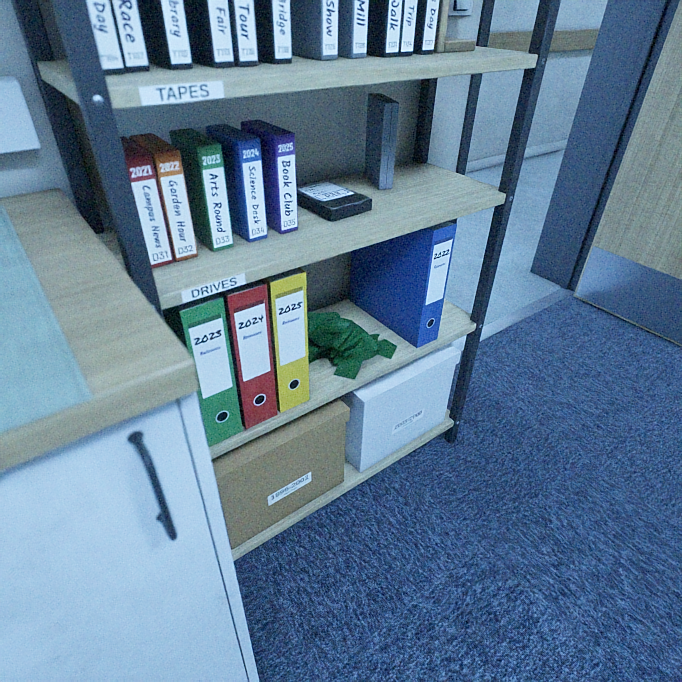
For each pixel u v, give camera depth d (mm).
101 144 528
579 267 2233
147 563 555
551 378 1777
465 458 1464
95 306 494
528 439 1531
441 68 762
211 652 752
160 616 622
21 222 665
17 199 735
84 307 492
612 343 1964
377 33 777
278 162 768
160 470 495
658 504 1343
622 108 1852
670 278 1886
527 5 3335
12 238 619
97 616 548
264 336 832
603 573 1180
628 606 1117
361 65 701
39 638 510
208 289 705
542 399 1684
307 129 1018
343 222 890
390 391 1168
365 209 925
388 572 1172
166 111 838
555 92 3994
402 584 1149
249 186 758
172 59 615
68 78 554
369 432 1214
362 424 1181
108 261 575
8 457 366
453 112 1246
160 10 584
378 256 1144
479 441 1521
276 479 1075
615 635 1066
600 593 1140
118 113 796
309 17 725
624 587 1153
